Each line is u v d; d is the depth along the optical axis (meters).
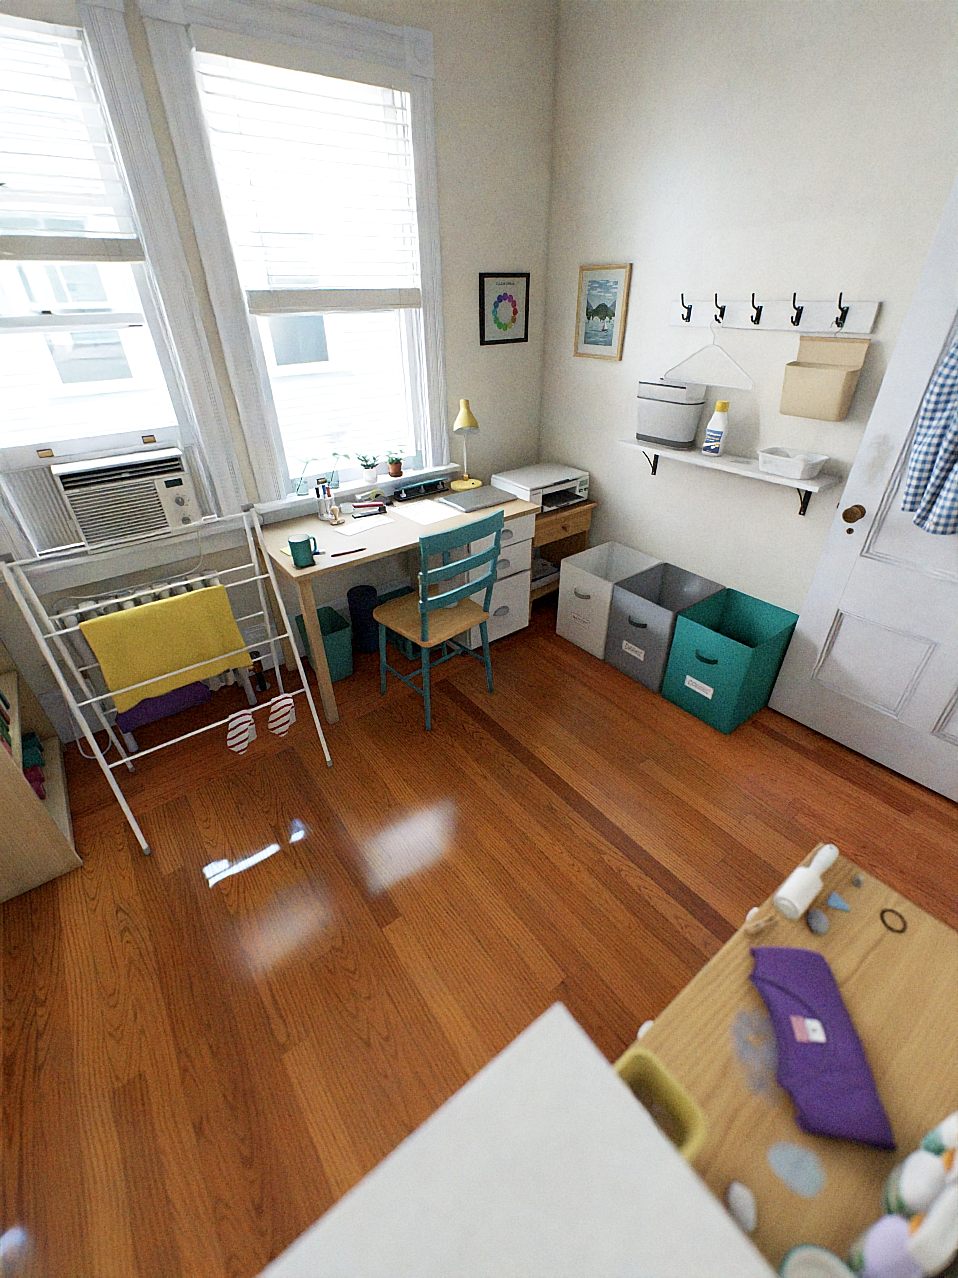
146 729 2.364
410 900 1.682
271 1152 1.193
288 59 1.766
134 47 1.592
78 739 2.317
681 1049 0.922
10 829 1.616
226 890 1.719
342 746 2.257
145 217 1.746
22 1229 1.100
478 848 1.835
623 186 2.267
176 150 1.723
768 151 1.829
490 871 1.762
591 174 2.362
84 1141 1.213
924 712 1.931
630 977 1.484
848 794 2.006
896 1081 0.881
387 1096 1.273
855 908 1.126
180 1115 1.249
